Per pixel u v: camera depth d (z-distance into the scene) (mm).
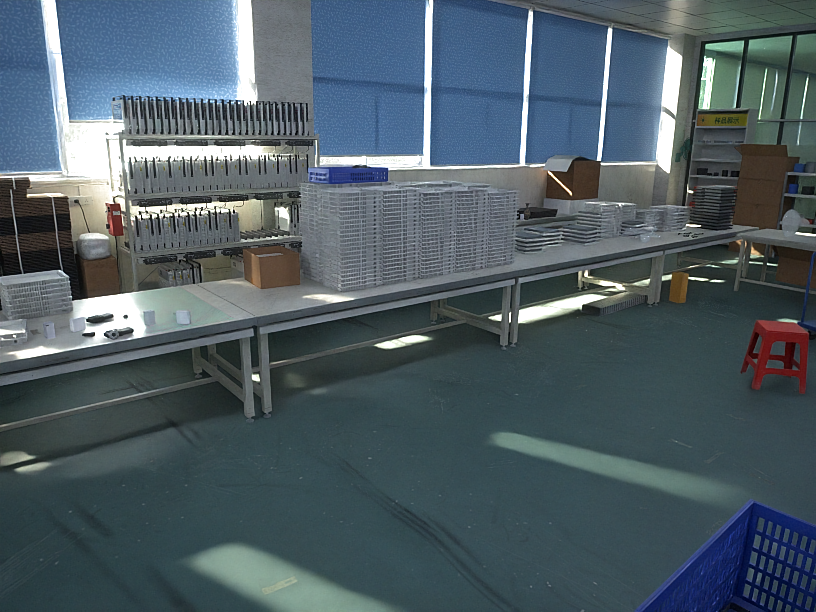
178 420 3963
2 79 4998
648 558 2686
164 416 4016
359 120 7222
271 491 3179
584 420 4028
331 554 2699
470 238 5033
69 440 3675
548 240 6331
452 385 4585
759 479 3324
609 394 4446
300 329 5886
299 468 3406
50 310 3713
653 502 3110
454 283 4753
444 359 5125
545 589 2497
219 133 5573
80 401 4223
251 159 5823
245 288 4463
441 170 8247
